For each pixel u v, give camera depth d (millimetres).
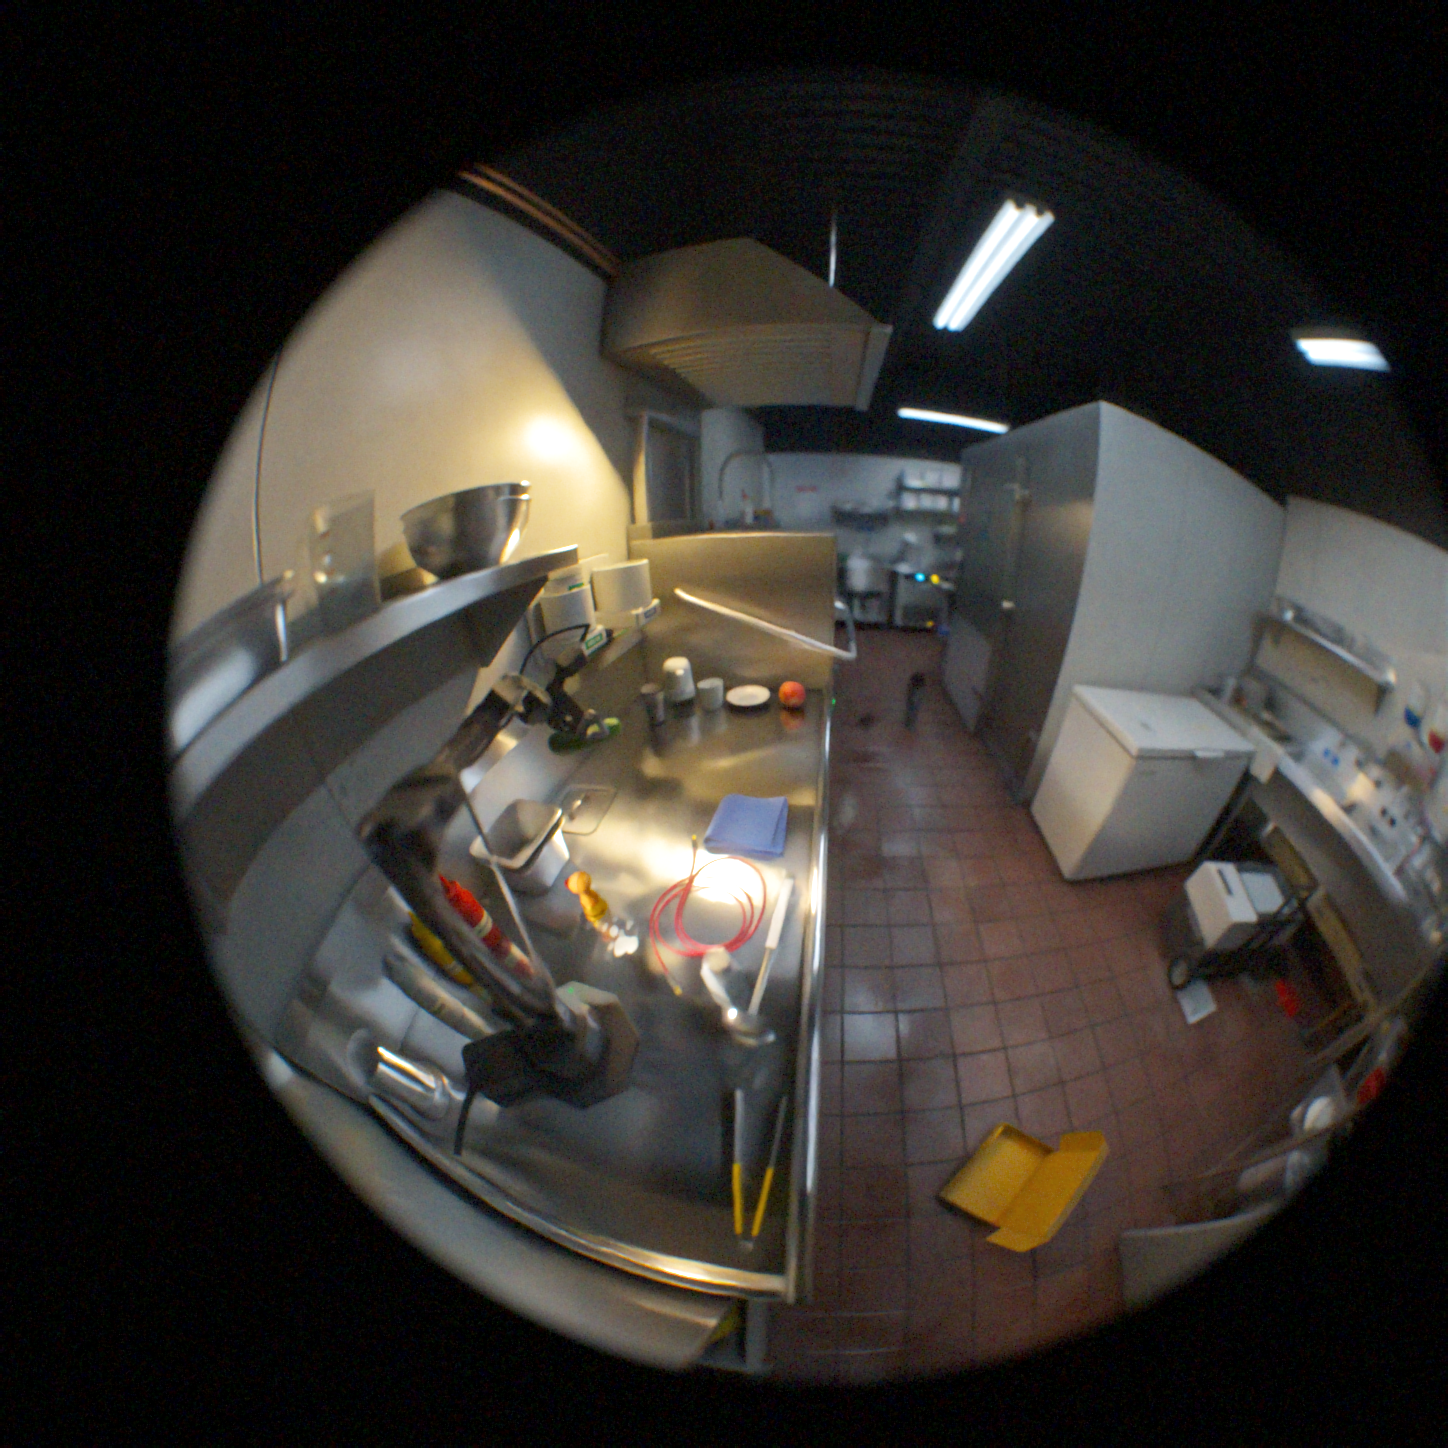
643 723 1210
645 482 1116
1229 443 1397
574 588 770
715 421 1859
